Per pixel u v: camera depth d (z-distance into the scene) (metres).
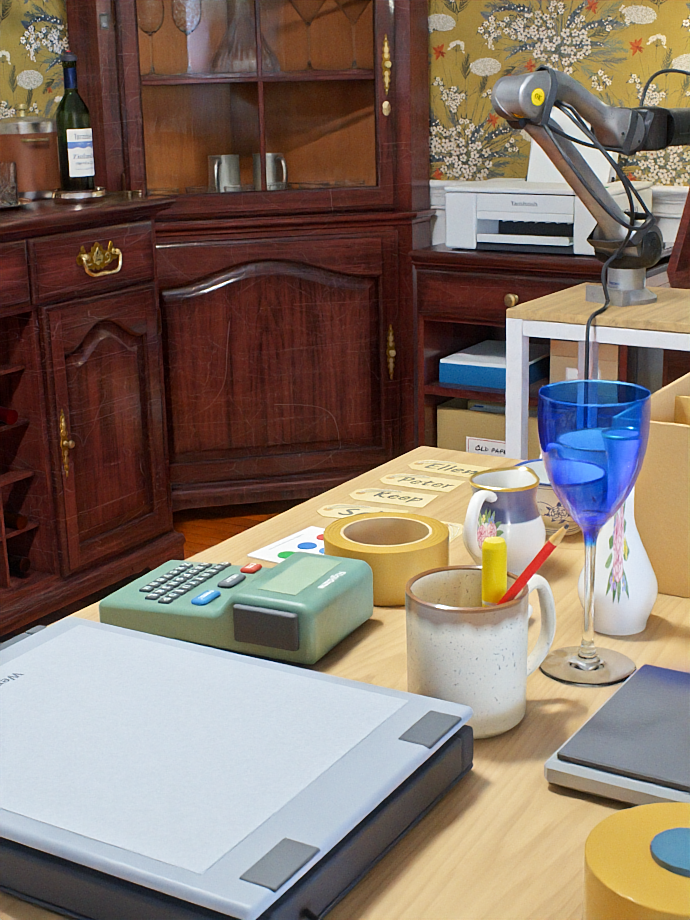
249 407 3.648
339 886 0.736
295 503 3.907
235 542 1.323
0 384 2.942
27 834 0.732
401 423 3.775
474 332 3.627
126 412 3.101
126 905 0.703
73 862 0.729
